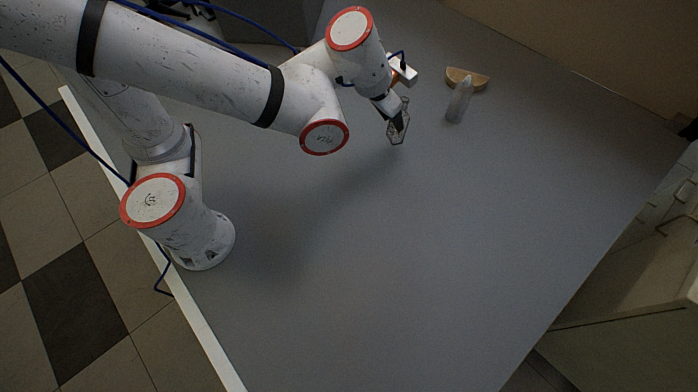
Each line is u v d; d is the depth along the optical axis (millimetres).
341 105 945
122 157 867
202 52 339
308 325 634
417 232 730
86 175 1792
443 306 646
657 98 869
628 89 908
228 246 705
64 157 1863
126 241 1578
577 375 1081
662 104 868
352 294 663
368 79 530
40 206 1696
